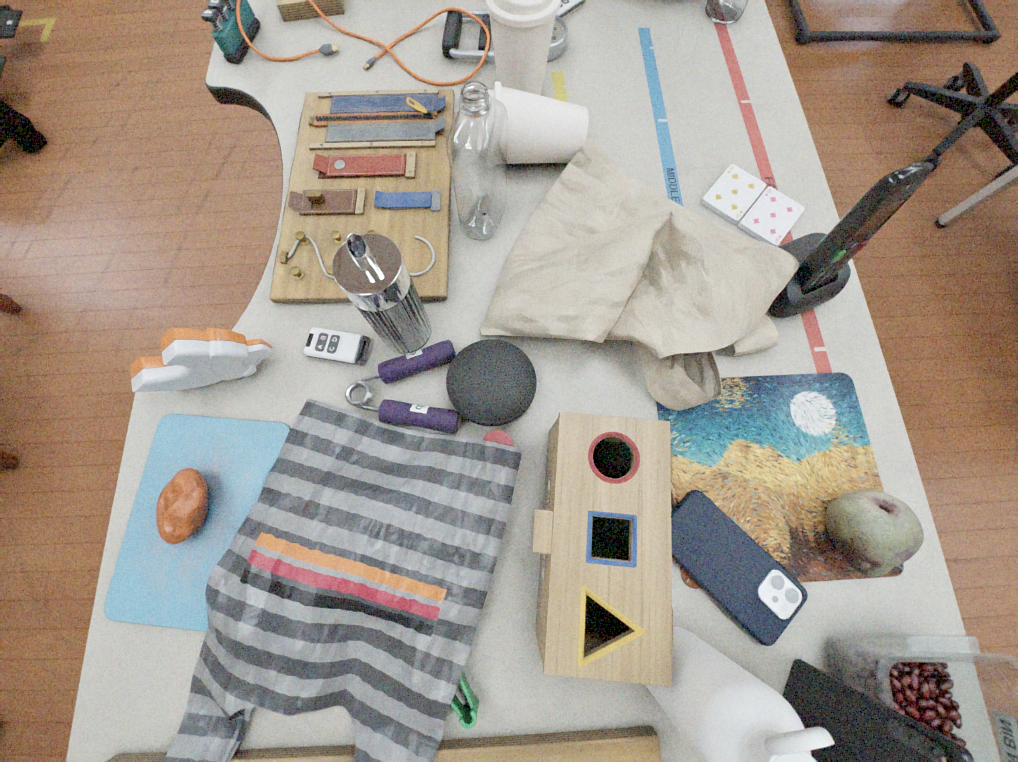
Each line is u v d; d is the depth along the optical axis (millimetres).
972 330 1276
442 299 484
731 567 395
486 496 384
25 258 1387
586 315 408
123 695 380
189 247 1390
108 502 1158
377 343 477
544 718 373
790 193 529
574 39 610
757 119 564
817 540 411
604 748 351
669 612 312
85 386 1255
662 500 335
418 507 387
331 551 372
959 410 1205
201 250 1386
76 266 1375
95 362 1277
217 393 462
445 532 380
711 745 250
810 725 334
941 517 1122
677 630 375
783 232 504
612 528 410
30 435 1214
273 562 364
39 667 1042
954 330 1277
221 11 555
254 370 456
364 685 370
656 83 584
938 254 1353
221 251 1383
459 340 477
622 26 617
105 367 1272
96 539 1130
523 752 351
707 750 251
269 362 472
